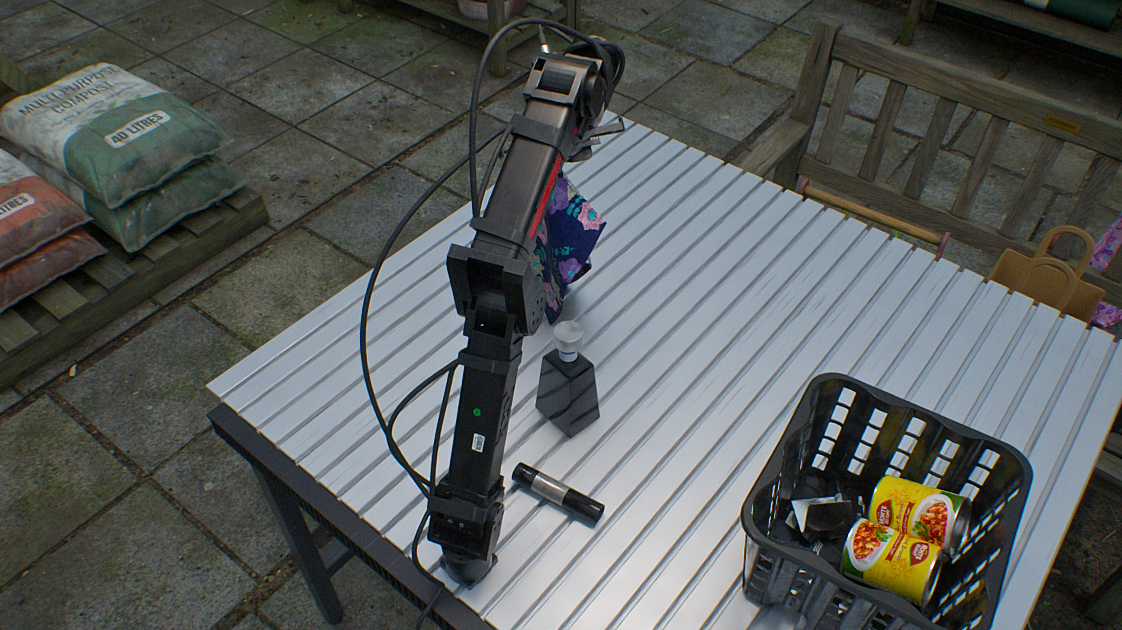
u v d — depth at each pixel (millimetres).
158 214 2540
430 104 3336
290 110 3305
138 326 2492
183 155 2514
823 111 3342
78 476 2118
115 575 1933
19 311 2520
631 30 3796
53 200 2353
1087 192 1794
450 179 3001
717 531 1105
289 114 3285
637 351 1325
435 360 1308
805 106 2082
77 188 2539
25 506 2054
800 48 3698
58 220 2358
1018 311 1395
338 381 1276
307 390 1270
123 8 3921
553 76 902
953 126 3278
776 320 1375
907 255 1509
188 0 3976
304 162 3061
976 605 874
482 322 915
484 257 844
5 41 3700
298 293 2591
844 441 1105
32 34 3744
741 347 1333
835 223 1551
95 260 2514
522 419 1230
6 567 1940
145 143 2444
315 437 1204
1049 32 3311
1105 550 2003
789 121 2115
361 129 3213
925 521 1003
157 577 1931
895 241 1517
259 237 2768
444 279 1435
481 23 3489
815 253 1510
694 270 1457
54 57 3598
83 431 2216
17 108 2546
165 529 2019
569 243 1207
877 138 2027
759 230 1534
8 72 2779
